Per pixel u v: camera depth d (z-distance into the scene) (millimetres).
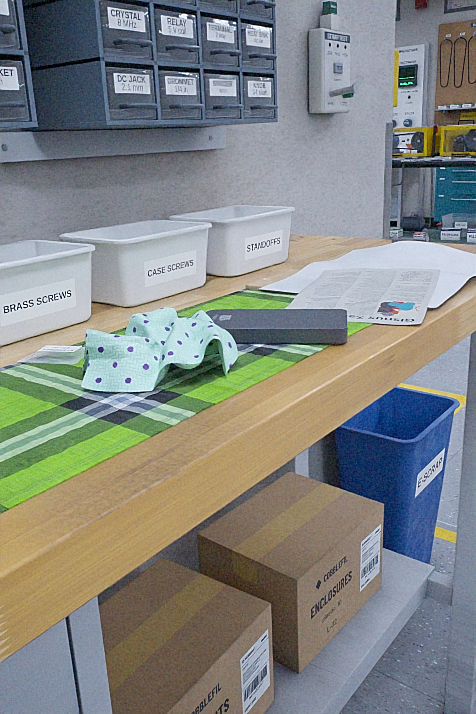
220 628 869
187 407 469
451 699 1246
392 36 1530
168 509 381
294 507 1143
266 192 1244
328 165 1401
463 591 1166
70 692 400
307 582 980
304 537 1056
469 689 1214
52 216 880
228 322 623
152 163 1006
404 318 666
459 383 2938
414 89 7277
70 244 715
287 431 472
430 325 654
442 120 7241
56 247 731
